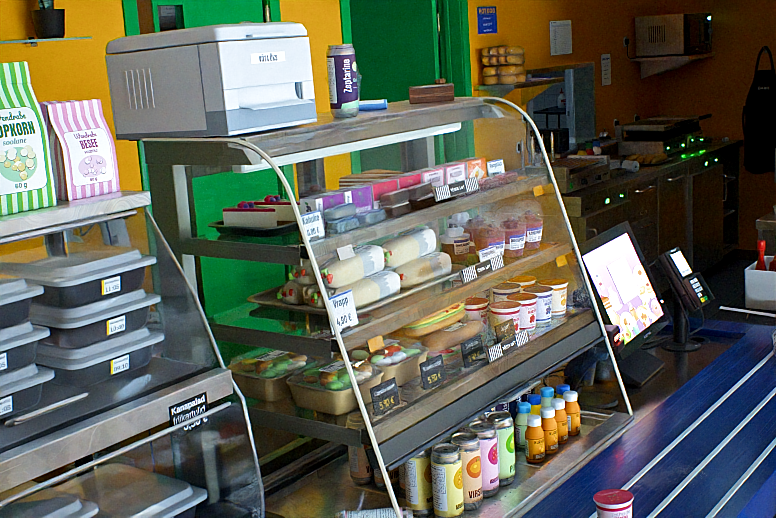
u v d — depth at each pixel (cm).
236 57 181.0
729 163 778.0
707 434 224.5
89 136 160.1
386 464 175.4
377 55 604.5
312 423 182.0
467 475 202.6
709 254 722.7
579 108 717.6
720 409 238.3
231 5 433.8
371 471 219.3
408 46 589.8
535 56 641.7
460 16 571.2
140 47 189.0
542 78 610.2
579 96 715.8
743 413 234.9
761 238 467.2
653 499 195.7
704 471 206.2
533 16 636.3
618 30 735.5
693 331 287.9
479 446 203.4
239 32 181.4
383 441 177.9
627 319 263.2
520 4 622.7
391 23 593.8
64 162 156.4
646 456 215.3
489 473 208.4
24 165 148.8
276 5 452.0
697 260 704.3
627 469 209.7
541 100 1194.3
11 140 146.9
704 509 190.2
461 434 206.2
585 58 696.8
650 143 698.0
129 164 395.3
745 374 260.4
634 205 618.8
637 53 752.3
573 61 683.1
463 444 201.7
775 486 205.3
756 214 776.0
